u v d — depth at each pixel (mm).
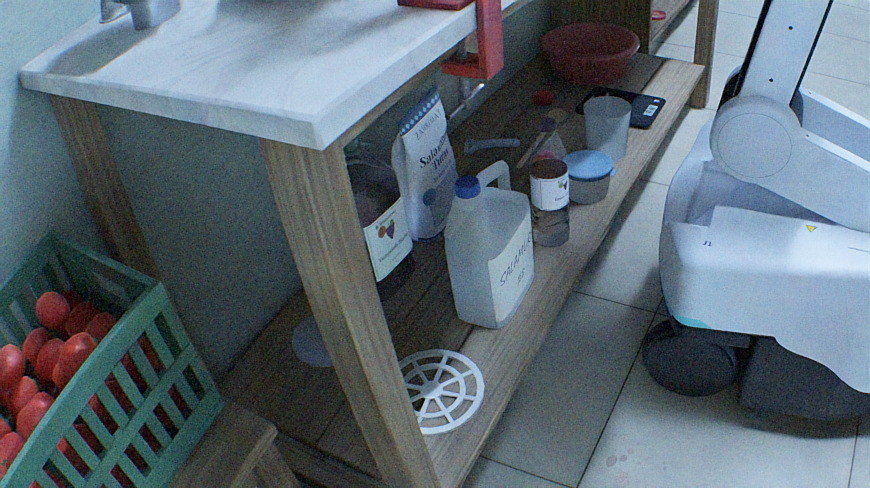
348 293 619
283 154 512
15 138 590
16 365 512
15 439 476
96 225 756
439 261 1399
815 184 1170
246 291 1200
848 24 3036
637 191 1896
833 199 1180
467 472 1040
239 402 1073
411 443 809
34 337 586
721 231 1169
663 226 1271
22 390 524
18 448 474
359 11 590
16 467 383
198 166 999
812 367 1214
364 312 654
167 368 616
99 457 512
